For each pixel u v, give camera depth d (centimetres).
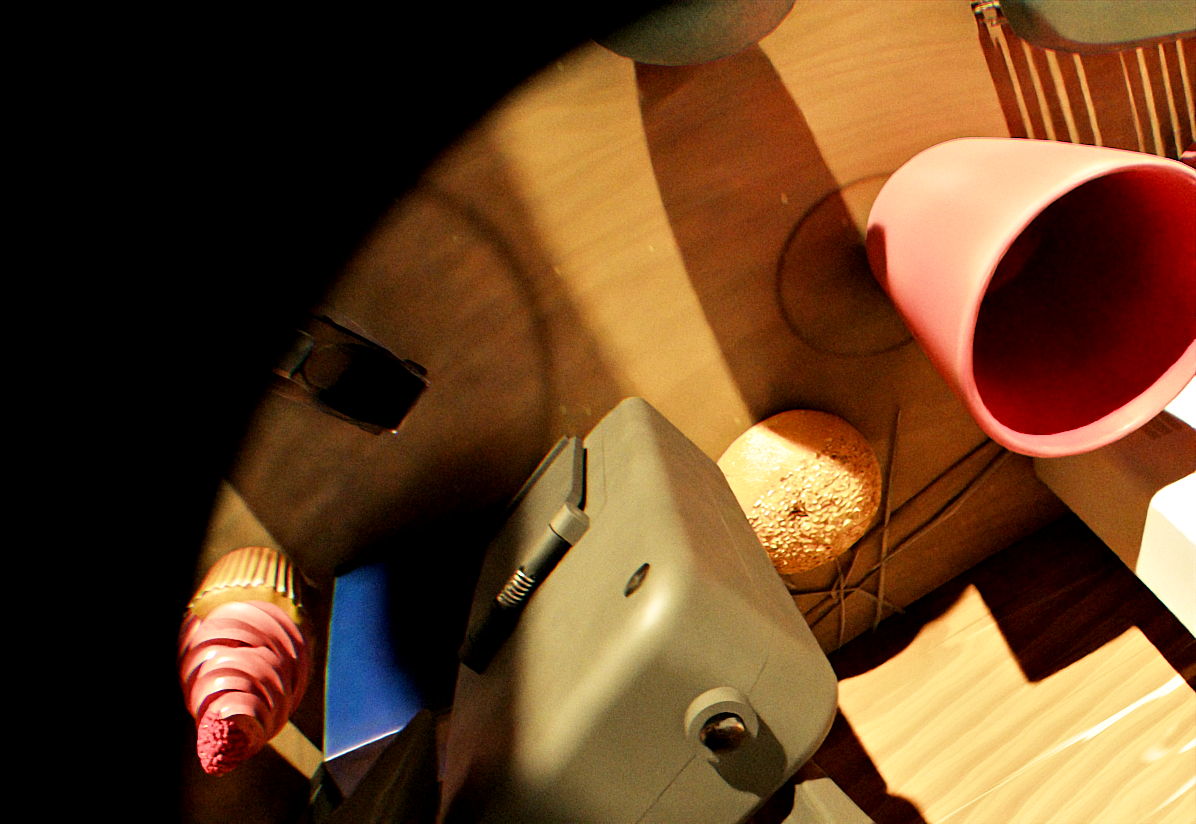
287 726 20.0
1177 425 30.8
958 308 17.2
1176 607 32.5
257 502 13.6
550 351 18.5
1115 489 31.2
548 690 7.5
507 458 20.4
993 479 36.7
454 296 14.5
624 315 19.3
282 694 14.9
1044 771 36.5
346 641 16.1
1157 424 30.8
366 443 15.8
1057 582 40.8
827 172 18.9
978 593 41.1
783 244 20.6
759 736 8.4
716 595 7.6
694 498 9.8
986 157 17.2
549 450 21.4
